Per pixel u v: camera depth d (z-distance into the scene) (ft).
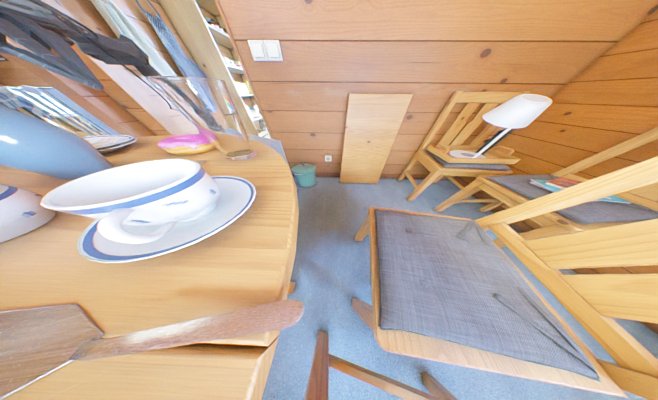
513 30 1.892
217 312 0.272
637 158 1.788
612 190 0.812
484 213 3.278
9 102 5.198
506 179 2.033
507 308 0.791
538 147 2.659
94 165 0.690
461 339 0.693
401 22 1.864
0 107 0.501
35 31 0.573
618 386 0.647
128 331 0.249
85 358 0.186
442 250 1.071
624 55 1.898
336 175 4.571
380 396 1.276
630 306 0.683
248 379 0.208
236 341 0.241
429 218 1.361
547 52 2.058
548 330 0.714
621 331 0.695
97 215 0.272
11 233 0.390
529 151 2.779
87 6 2.468
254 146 1.128
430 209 3.376
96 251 0.322
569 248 0.893
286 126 3.190
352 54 2.142
